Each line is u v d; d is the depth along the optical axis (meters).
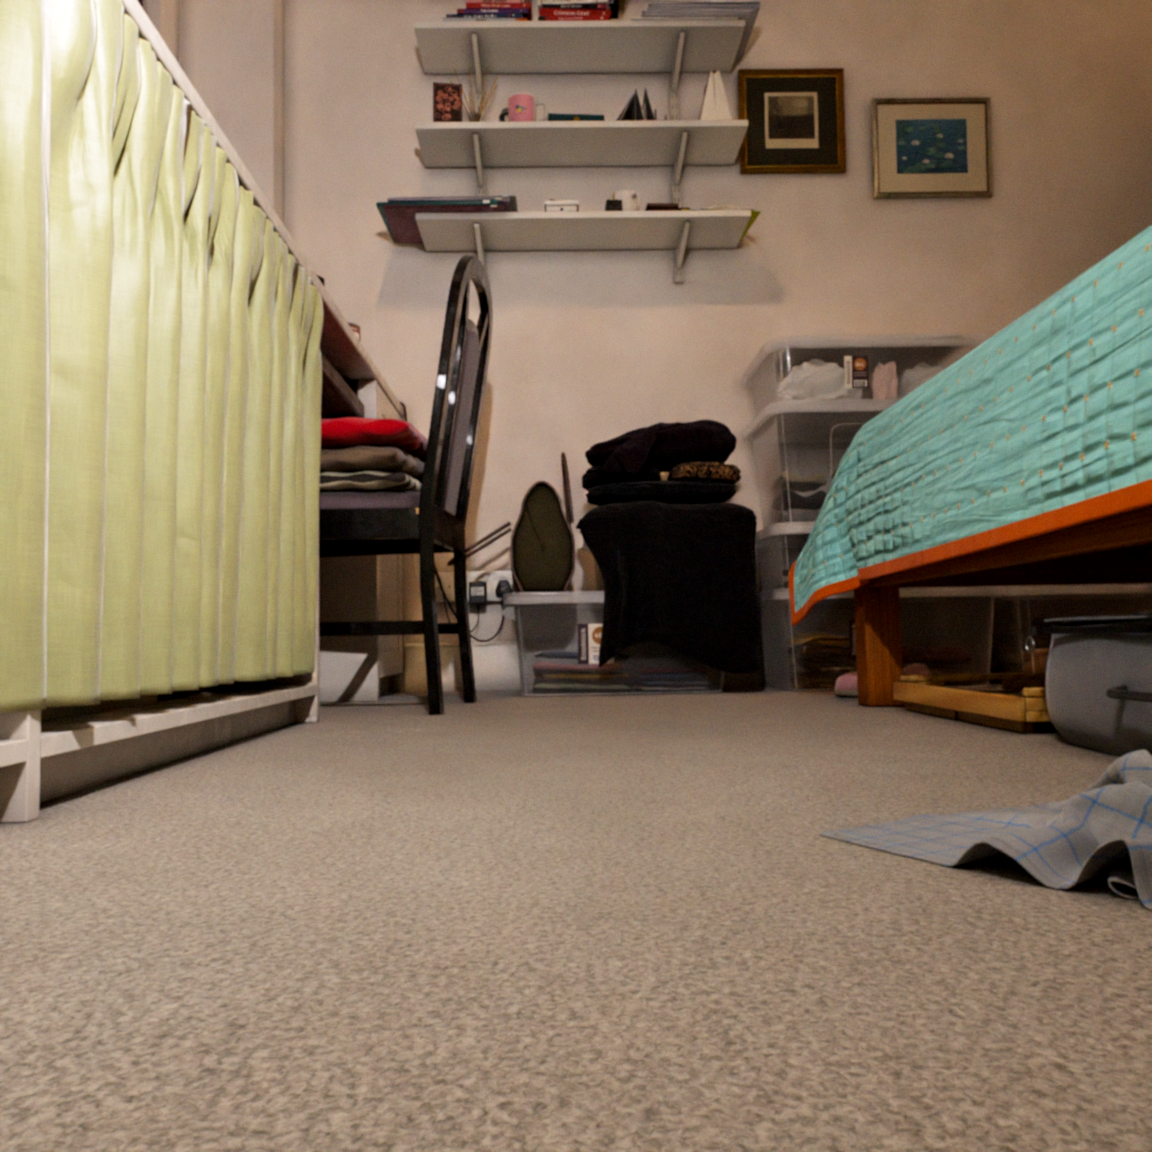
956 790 0.854
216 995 0.386
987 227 2.856
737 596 2.303
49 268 0.861
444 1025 0.352
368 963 0.421
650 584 2.299
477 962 0.420
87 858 0.642
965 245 2.851
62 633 0.841
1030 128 2.878
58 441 0.856
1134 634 1.017
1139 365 0.916
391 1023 0.354
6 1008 0.376
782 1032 0.340
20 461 0.780
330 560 2.344
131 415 0.970
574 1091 0.299
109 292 0.902
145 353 0.986
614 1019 0.354
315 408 1.725
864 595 1.854
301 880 0.572
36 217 0.790
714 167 2.852
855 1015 0.354
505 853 0.634
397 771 1.048
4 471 0.772
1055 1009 0.356
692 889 0.535
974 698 1.428
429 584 1.872
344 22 2.860
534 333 2.811
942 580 1.876
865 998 0.370
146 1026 0.356
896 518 1.549
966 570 1.412
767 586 2.777
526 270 2.823
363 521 1.893
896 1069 0.310
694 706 1.948
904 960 0.413
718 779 0.946
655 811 0.778
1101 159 2.876
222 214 1.256
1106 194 2.869
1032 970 0.398
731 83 2.870
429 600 1.868
